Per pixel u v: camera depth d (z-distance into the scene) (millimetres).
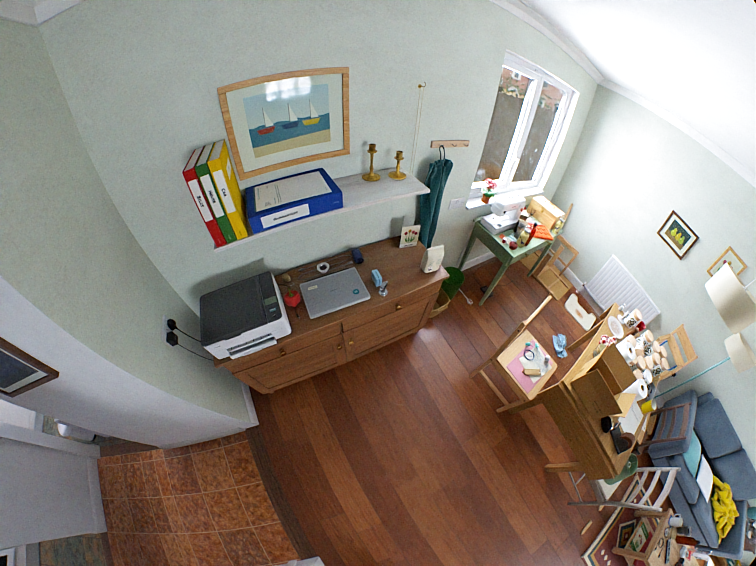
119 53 218
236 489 1080
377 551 879
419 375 1751
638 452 856
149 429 803
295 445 1369
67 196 287
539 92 1148
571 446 883
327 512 1068
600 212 1782
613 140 1293
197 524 797
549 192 2197
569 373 991
